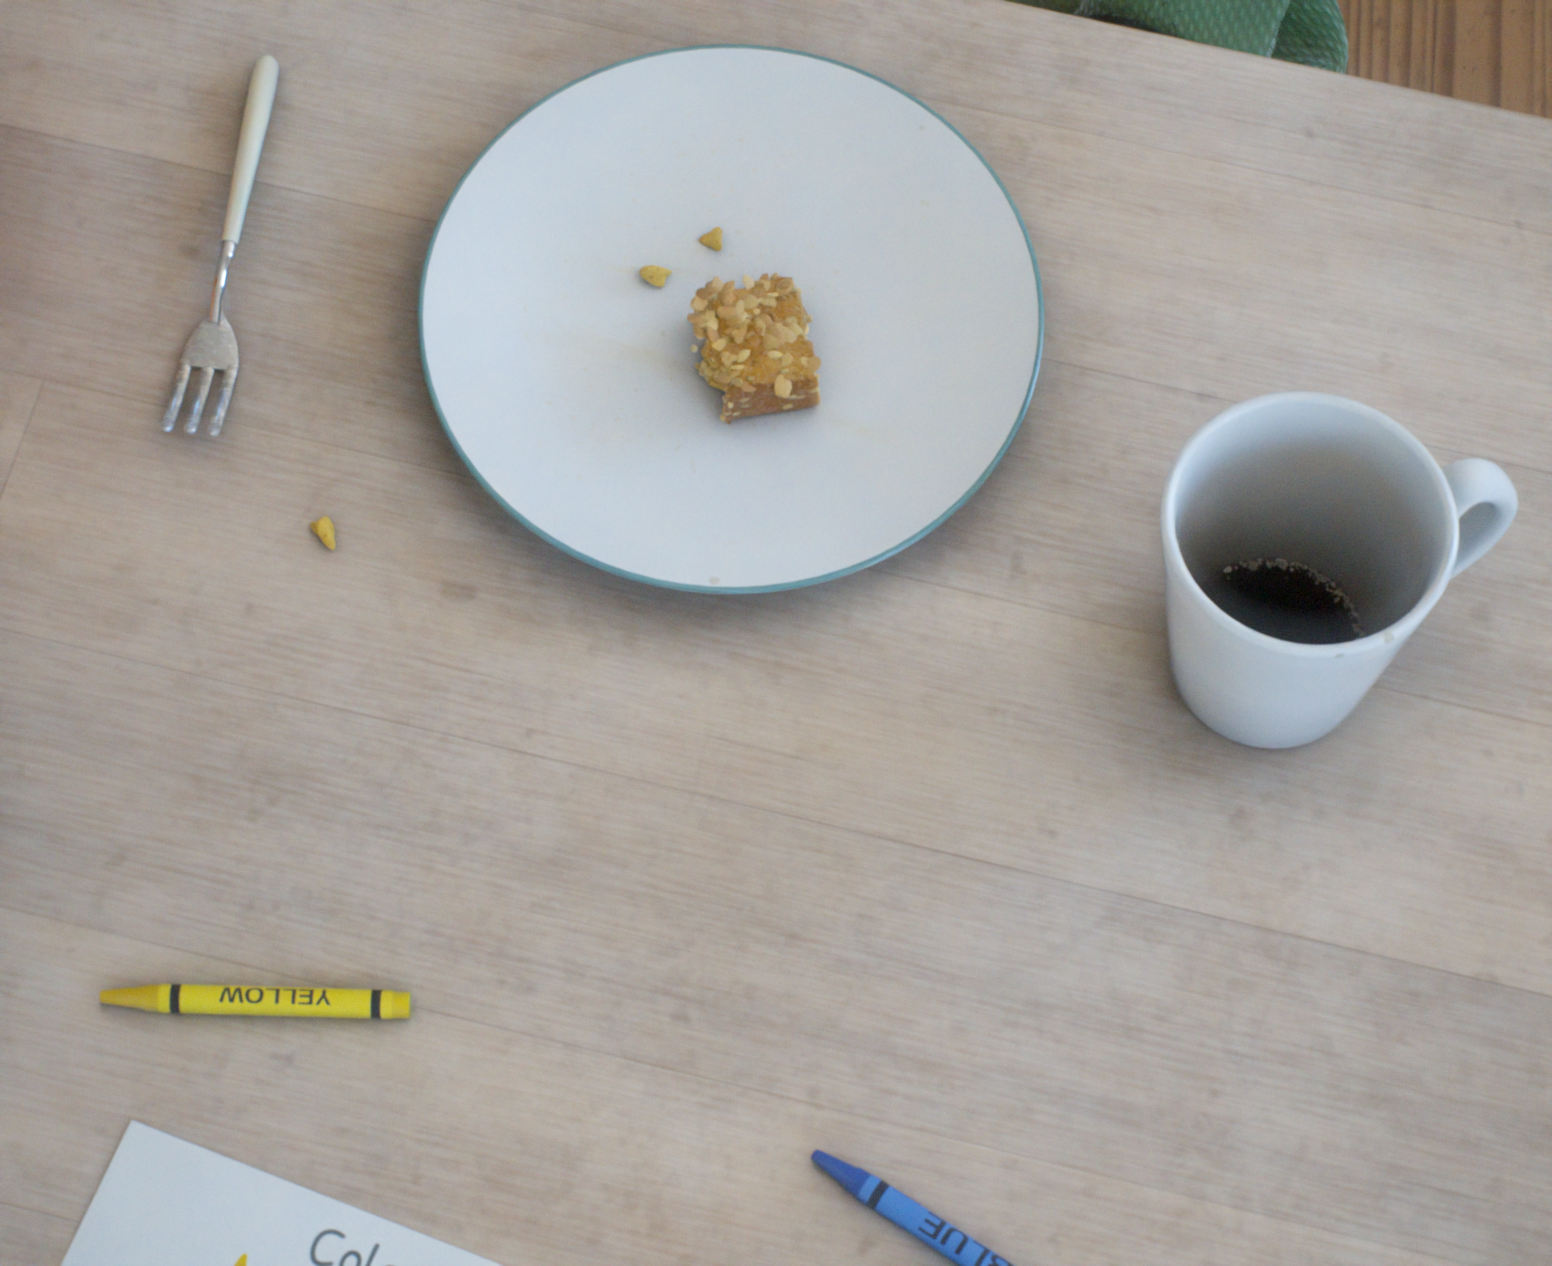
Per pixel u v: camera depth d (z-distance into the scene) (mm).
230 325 1244
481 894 1163
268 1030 1144
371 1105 1135
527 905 1162
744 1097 1137
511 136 1255
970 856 1170
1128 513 1219
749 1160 1129
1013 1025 1147
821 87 1267
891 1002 1150
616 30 1293
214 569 1208
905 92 1263
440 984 1151
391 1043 1143
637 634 1200
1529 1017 1150
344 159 1271
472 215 1244
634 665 1195
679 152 1263
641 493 1210
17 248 1255
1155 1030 1147
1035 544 1214
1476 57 1642
